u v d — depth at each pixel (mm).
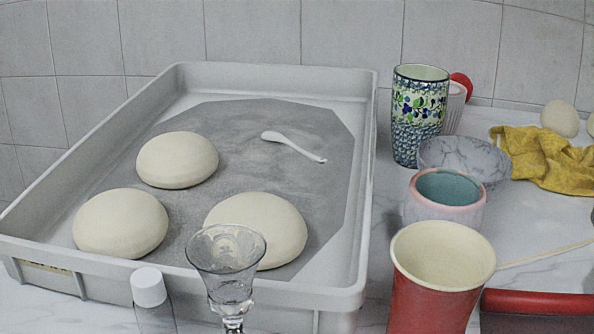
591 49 843
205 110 891
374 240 570
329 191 645
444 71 677
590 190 635
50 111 1177
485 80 938
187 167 640
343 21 942
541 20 848
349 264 516
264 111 883
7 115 1214
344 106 901
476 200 519
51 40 1078
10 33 1088
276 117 858
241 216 509
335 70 910
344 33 954
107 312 466
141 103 822
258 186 658
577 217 591
